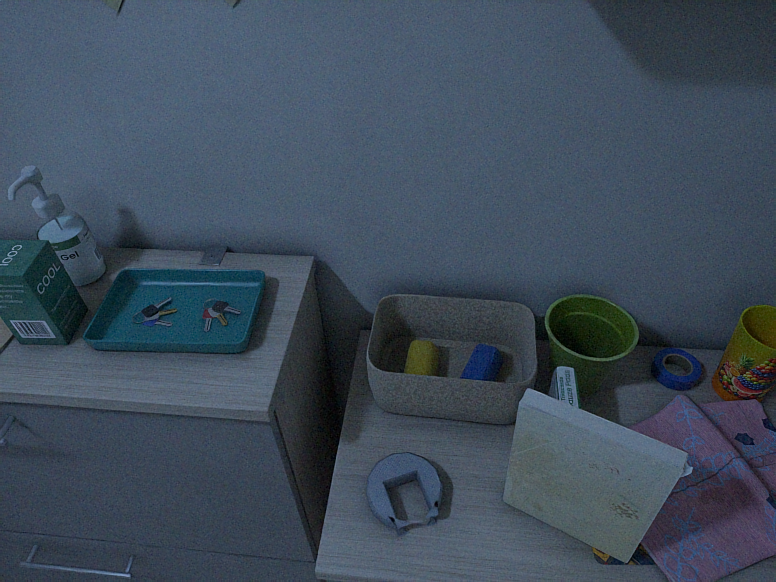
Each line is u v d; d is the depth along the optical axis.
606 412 0.786
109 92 0.683
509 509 0.694
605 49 0.585
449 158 0.694
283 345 0.697
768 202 0.687
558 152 0.672
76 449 0.772
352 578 0.652
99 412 0.696
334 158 0.712
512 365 0.842
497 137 0.667
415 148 0.689
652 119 0.631
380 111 0.661
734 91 0.600
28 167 0.690
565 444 0.561
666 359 0.830
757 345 0.705
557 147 0.667
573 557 0.652
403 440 0.767
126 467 0.793
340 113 0.668
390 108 0.657
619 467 0.539
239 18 0.605
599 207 0.718
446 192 0.728
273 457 0.726
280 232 0.806
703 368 0.832
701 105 0.614
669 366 0.837
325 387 0.966
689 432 0.730
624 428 0.528
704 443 0.712
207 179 0.756
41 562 1.129
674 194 0.693
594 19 0.567
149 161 0.746
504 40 0.590
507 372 0.833
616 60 0.592
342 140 0.693
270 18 0.601
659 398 0.798
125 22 0.622
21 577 1.215
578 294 0.793
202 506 0.855
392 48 0.609
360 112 0.665
